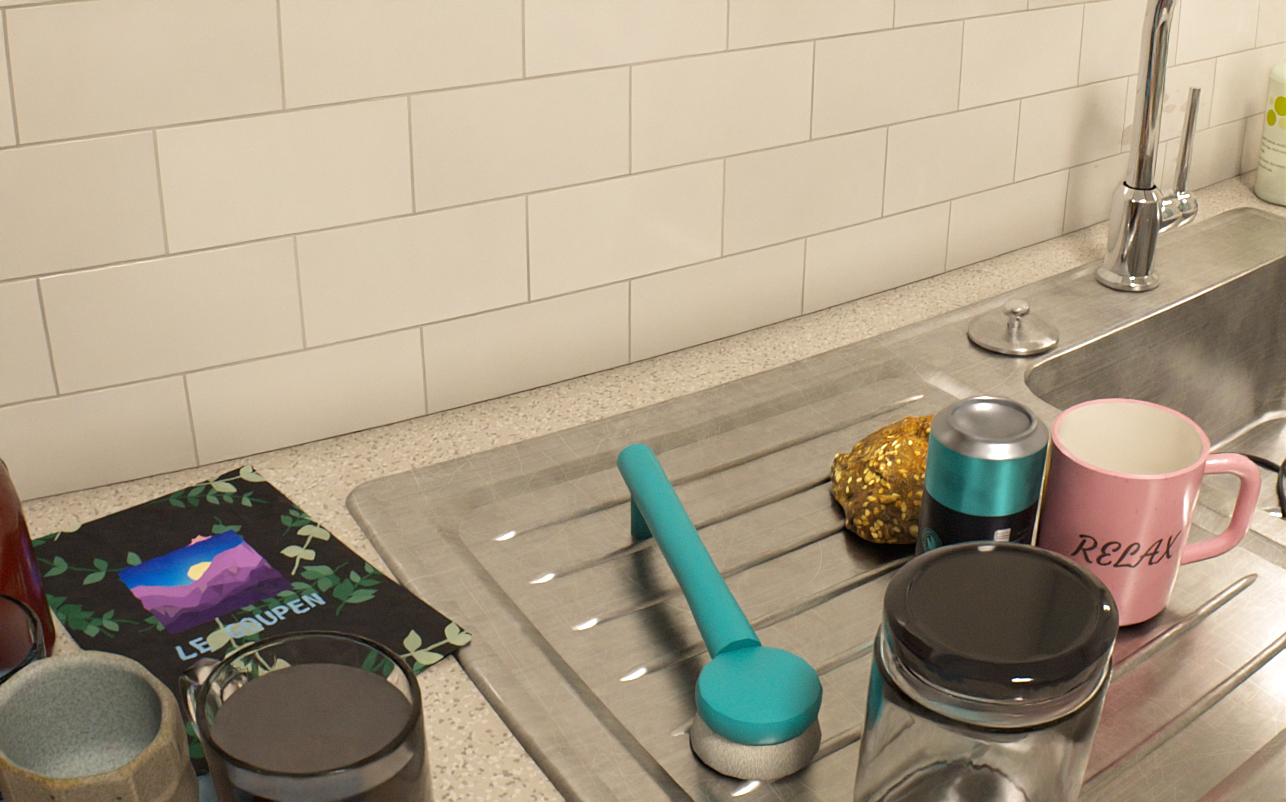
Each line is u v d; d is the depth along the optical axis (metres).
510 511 0.671
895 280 0.972
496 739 0.484
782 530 0.655
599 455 0.724
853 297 0.950
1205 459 0.538
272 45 0.671
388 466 0.706
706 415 0.772
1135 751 0.462
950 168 0.980
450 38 0.729
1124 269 0.953
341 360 0.729
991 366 0.832
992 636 0.388
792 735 0.463
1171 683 0.508
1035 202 1.049
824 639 0.560
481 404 0.786
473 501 0.676
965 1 0.952
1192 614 0.554
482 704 0.506
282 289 0.701
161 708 0.411
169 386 0.673
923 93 0.946
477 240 0.764
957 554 0.437
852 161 0.920
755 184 0.874
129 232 0.646
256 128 0.675
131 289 0.651
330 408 0.731
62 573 0.572
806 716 0.465
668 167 0.831
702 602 0.531
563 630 0.568
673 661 0.543
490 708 0.504
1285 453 0.972
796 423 0.773
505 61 0.751
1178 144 1.157
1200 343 0.956
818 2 0.872
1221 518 0.631
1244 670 0.506
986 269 1.009
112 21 0.621
